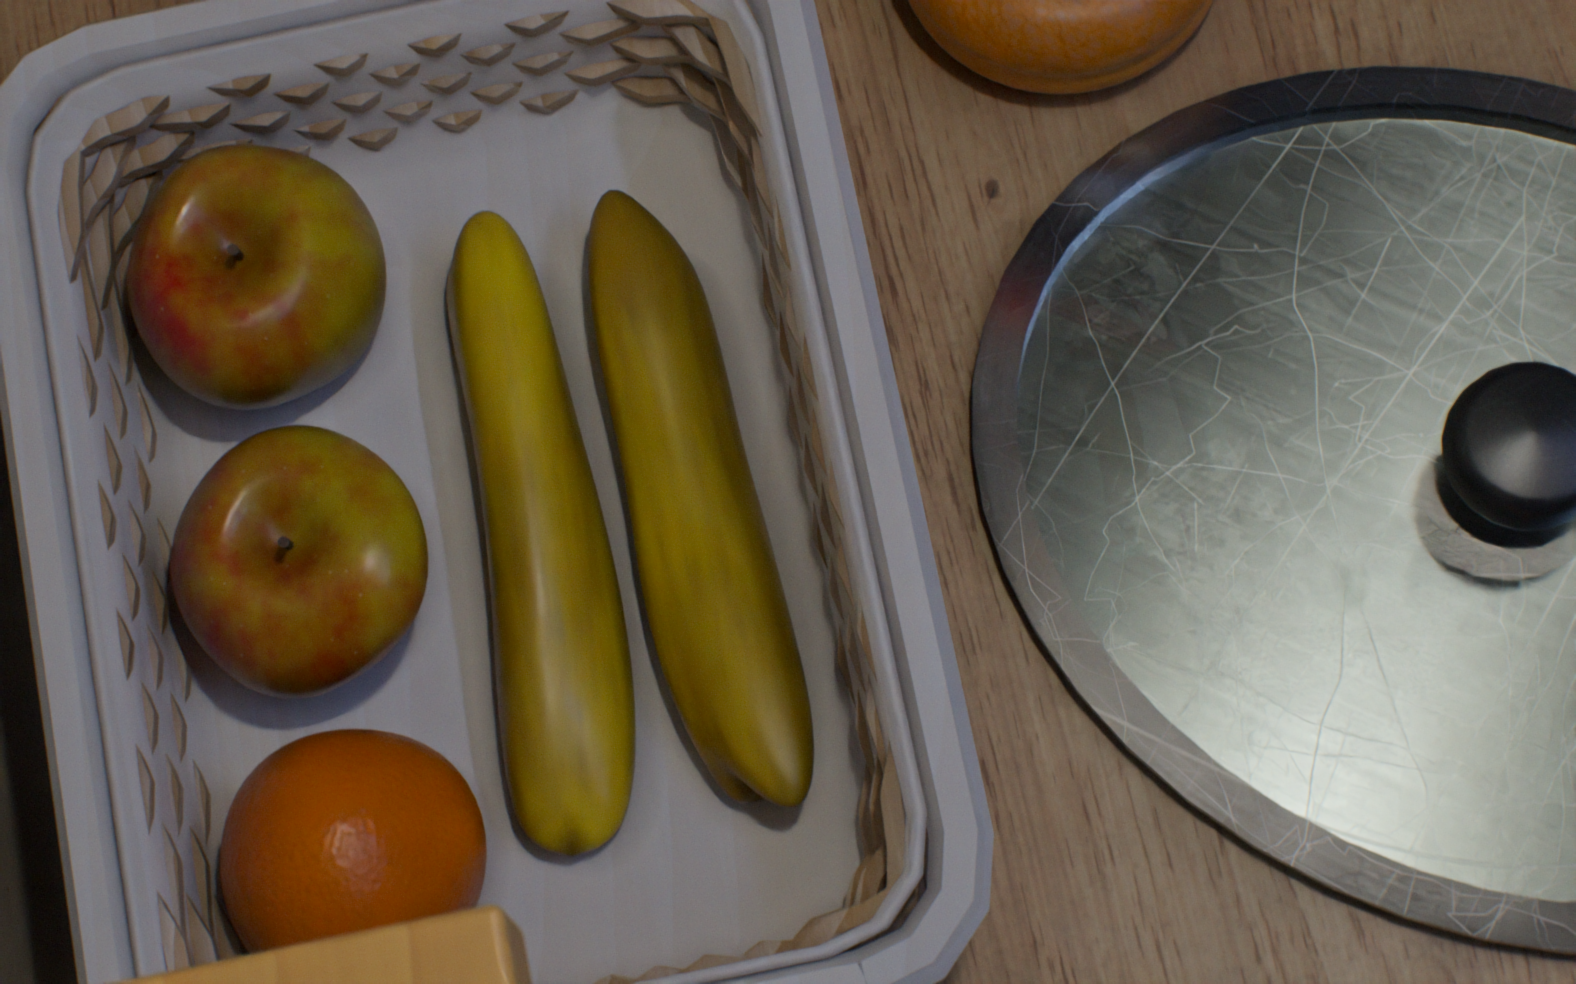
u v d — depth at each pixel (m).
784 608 0.907
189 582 0.890
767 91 0.899
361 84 0.938
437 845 0.873
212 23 0.913
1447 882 0.883
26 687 1.035
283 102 0.939
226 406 0.922
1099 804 0.907
